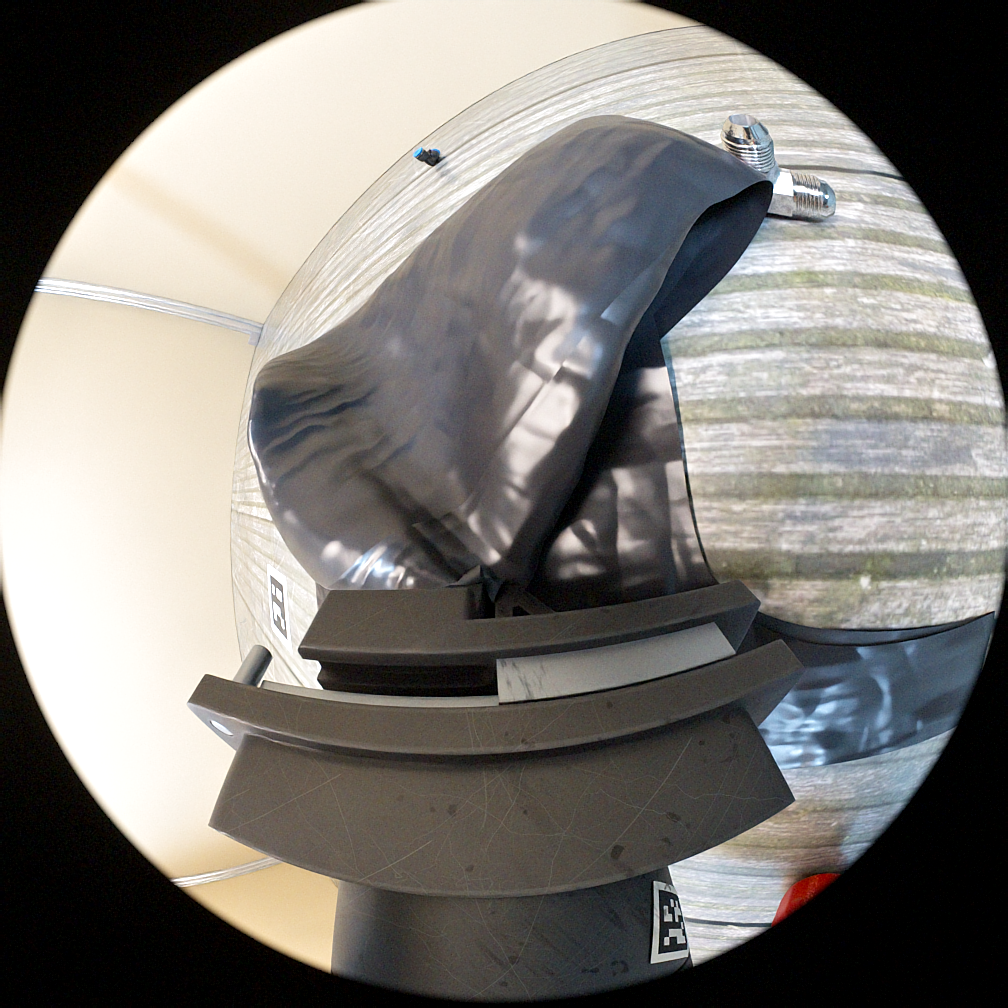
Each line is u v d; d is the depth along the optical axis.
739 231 0.071
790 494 0.072
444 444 0.117
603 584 0.098
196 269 0.375
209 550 0.593
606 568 0.097
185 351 0.508
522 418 0.085
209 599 0.579
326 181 0.289
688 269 0.089
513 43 0.108
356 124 0.203
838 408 0.061
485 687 0.051
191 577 0.546
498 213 0.075
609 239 0.061
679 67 0.066
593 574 0.099
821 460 0.066
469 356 0.100
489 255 0.080
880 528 0.052
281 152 0.209
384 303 0.133
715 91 0.060
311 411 0.110
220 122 0.110
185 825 0.283
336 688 0.051
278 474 0.097
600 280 0.065
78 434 0.290
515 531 0.097
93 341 0.281
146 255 0.262
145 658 0.400
